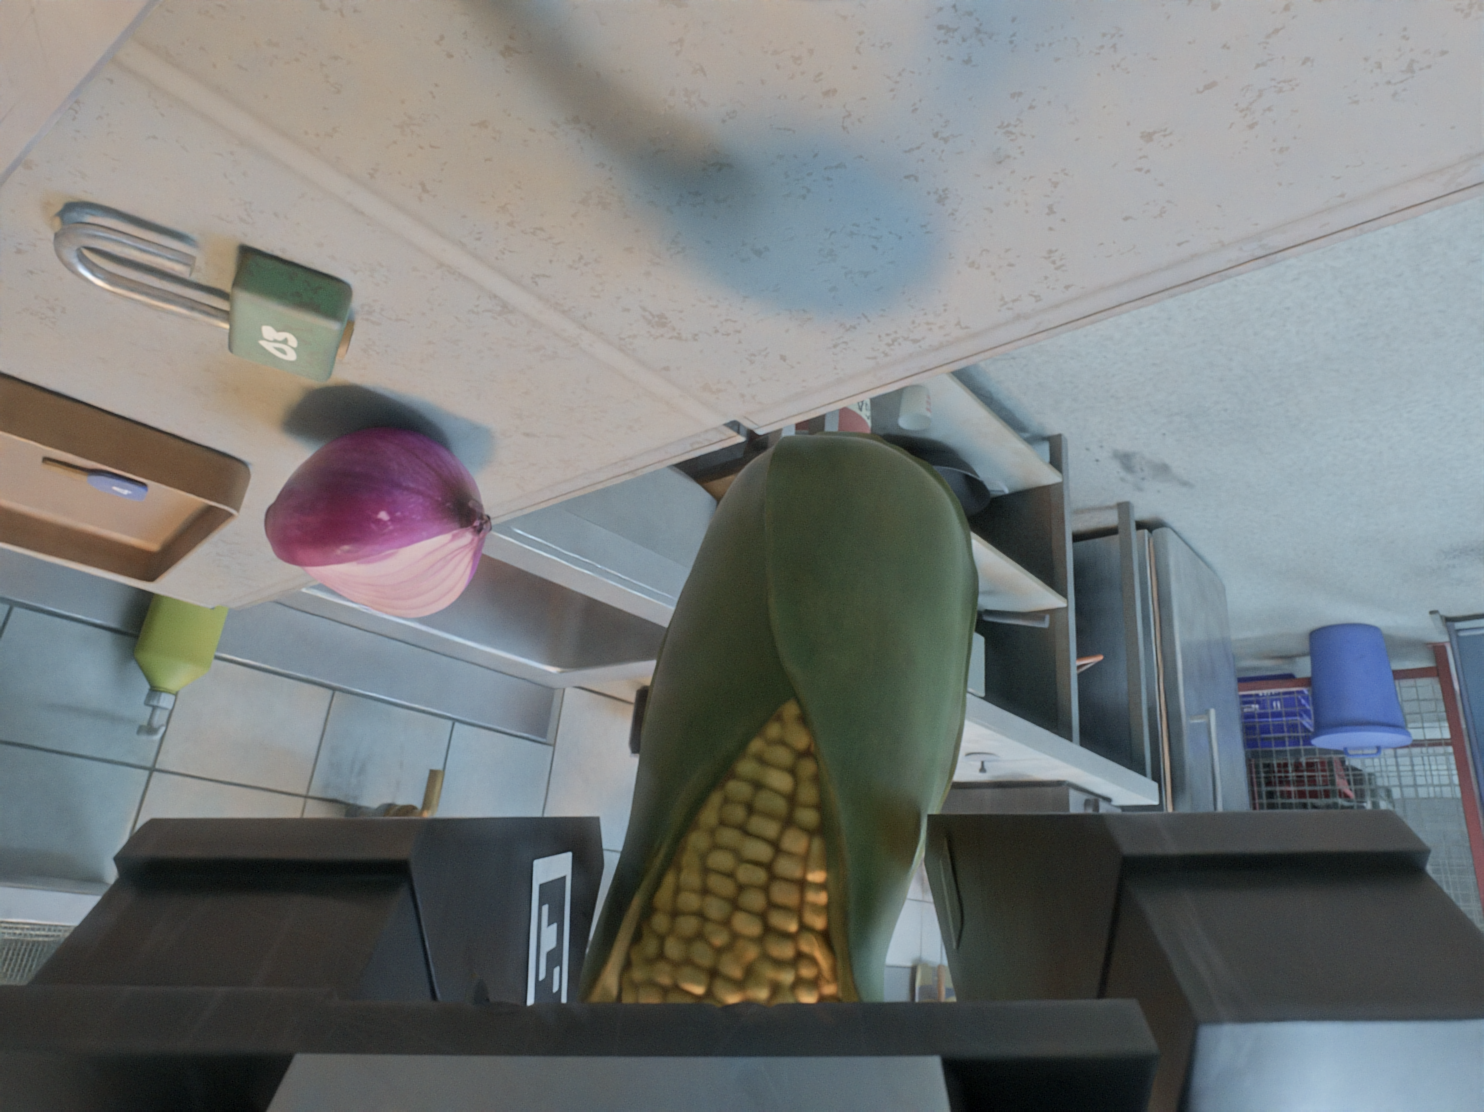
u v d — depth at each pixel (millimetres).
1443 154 180
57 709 1091
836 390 289
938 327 249
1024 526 2259
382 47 183
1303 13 157
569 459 346
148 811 1141
